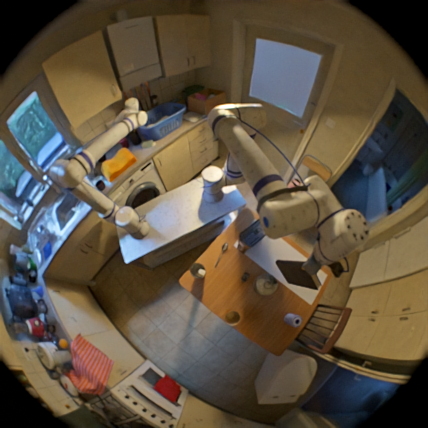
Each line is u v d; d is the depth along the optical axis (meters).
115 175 1.150
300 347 1.249
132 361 0.970
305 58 0.727
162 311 1.518
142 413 0.387
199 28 0.749
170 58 0.909
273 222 0.346
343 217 0.294
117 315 1.461
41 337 0.472
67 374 0.357
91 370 0.497
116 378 0.616
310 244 1.804
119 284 1.635
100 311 1.303
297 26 0.418
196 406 0.760
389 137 1.423
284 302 0.894
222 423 0.564
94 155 0.626
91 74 0.555
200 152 1.873
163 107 1.369
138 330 1.400
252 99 1.494
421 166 0.621
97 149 0.633
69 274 1.148
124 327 1.401
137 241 1.257
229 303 0.913
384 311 0.657
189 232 1.308
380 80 0.323
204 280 0.981
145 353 1.270
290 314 0.822
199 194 1.439
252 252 1.053
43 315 0.601
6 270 0.540
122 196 1.338
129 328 1.401
